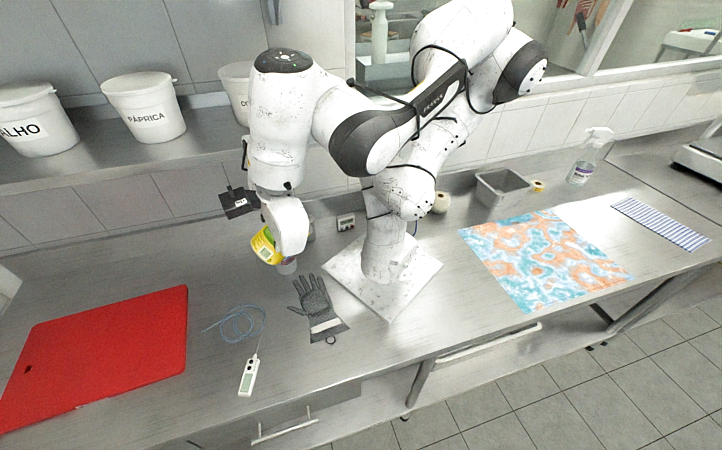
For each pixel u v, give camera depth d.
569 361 1.630
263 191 0.494
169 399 0.695
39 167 0.574
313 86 0.371
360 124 0.368
